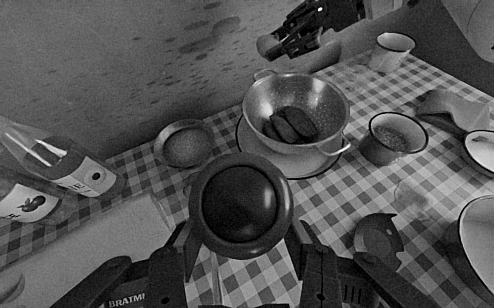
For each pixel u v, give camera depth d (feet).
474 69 2.572
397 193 1.422
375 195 1.422
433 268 1.165
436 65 2.903
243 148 1.640
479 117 1.666
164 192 1.520
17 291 1.085
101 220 1.253
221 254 0.322
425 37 2.872
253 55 1.806
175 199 1.484
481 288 0.983
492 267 1.137
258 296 1.134
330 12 0.954
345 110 1.348
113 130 1.688
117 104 1.532
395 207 1.368
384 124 1.561
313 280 0.211
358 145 1.664
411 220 1.317
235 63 1.777
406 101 1.913
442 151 1.591
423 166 1.527
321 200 1.422
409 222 1.310
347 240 1.270
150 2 1.161
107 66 1.303
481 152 1.550
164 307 0.180
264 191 0.326
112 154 1.880
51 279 1.155
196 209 0.333
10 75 1.105
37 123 1.358
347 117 1.297
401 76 2.117
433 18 2.705
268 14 1.576
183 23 1.329
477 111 1.702
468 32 0.572
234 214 0.309
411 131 1.454
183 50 1.465
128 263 0.259
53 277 1.160
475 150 1.562
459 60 2.660
